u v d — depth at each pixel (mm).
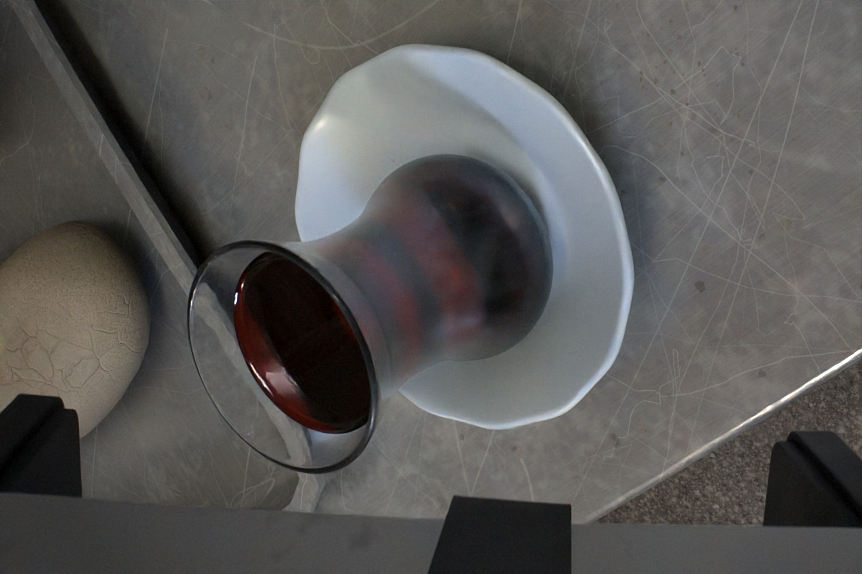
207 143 384
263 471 414
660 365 330
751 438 1401
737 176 304
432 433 374
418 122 336
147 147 397
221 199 387
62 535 79
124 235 414
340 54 349
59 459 138
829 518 136
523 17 319
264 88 366
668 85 306
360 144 342
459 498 92
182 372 419
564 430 350
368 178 347
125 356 397
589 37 312
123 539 80
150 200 377
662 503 1482
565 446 352
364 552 82
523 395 335
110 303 385
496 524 86
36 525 80
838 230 296
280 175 373
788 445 156
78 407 400
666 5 300
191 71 378
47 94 414
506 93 311
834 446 152
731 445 1415
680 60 302
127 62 391
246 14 361
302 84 359
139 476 450
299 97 361
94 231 395
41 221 435
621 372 336
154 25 381
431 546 84
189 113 384
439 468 376
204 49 373
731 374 321
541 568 78
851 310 300
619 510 1515
